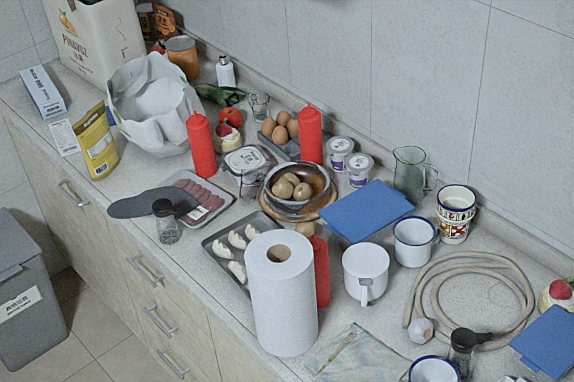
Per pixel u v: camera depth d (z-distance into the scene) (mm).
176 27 2220
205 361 1843
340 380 1356
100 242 2087
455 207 1605
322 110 1917
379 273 1425
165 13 2206
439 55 1491
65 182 2005
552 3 1225
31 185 2455
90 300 2631
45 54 2276
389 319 1458
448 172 1653
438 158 1656
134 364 2412
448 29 1436
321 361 1392
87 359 2439
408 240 1604
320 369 1377
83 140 1757
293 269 1269
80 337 2510
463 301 1479
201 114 1737
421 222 1558
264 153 1812
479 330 1424
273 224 1656
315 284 1438
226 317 1489
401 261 1550
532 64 1321
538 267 1533
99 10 1946
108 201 1780
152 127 1764
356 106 1800
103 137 1809
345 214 1605
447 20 1427
